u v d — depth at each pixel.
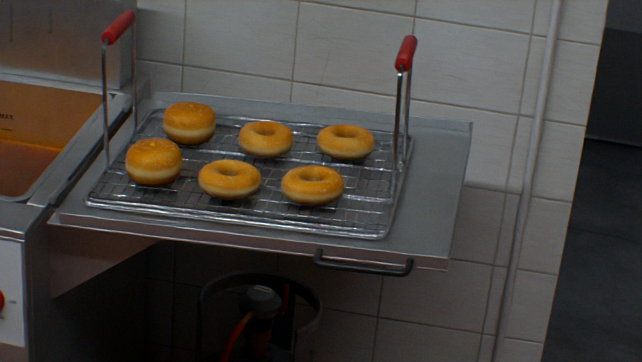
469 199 2.347
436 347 2.494
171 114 1.991
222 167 1.873
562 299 3.488
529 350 2.464
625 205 4.032
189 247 2.488
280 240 1.741
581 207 3.991
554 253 2.366
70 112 2.208
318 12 2.241
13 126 2.239
